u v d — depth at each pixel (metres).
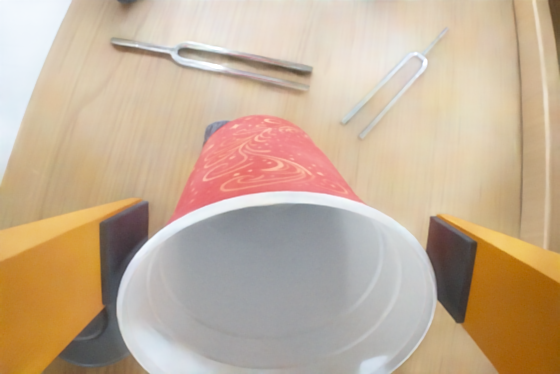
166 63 0.279
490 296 0.090
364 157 0.291
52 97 0.260
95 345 0.221
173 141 0.269
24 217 0.241
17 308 0.066
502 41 0.341
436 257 0.122
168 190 0.262
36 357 0.071
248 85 0.287
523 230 0.297
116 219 0.106
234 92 0.284
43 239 0.077
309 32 0.305
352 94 0.300
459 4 0.341
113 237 0.105
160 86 0.275
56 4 0.366
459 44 0.330
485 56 0.333
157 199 0.260
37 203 0.245
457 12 0.338
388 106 0.298
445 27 0.327
